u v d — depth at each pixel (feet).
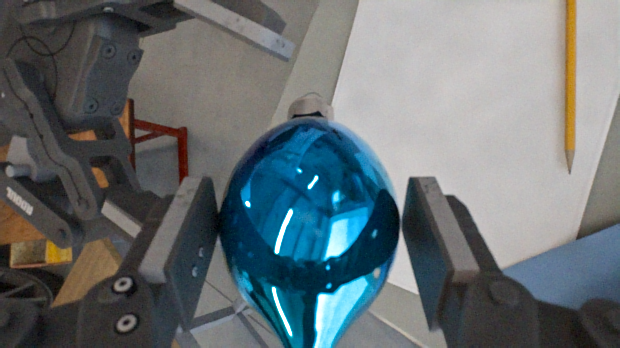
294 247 0.301
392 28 1.259
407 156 1.195
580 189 0.969
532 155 1.028
